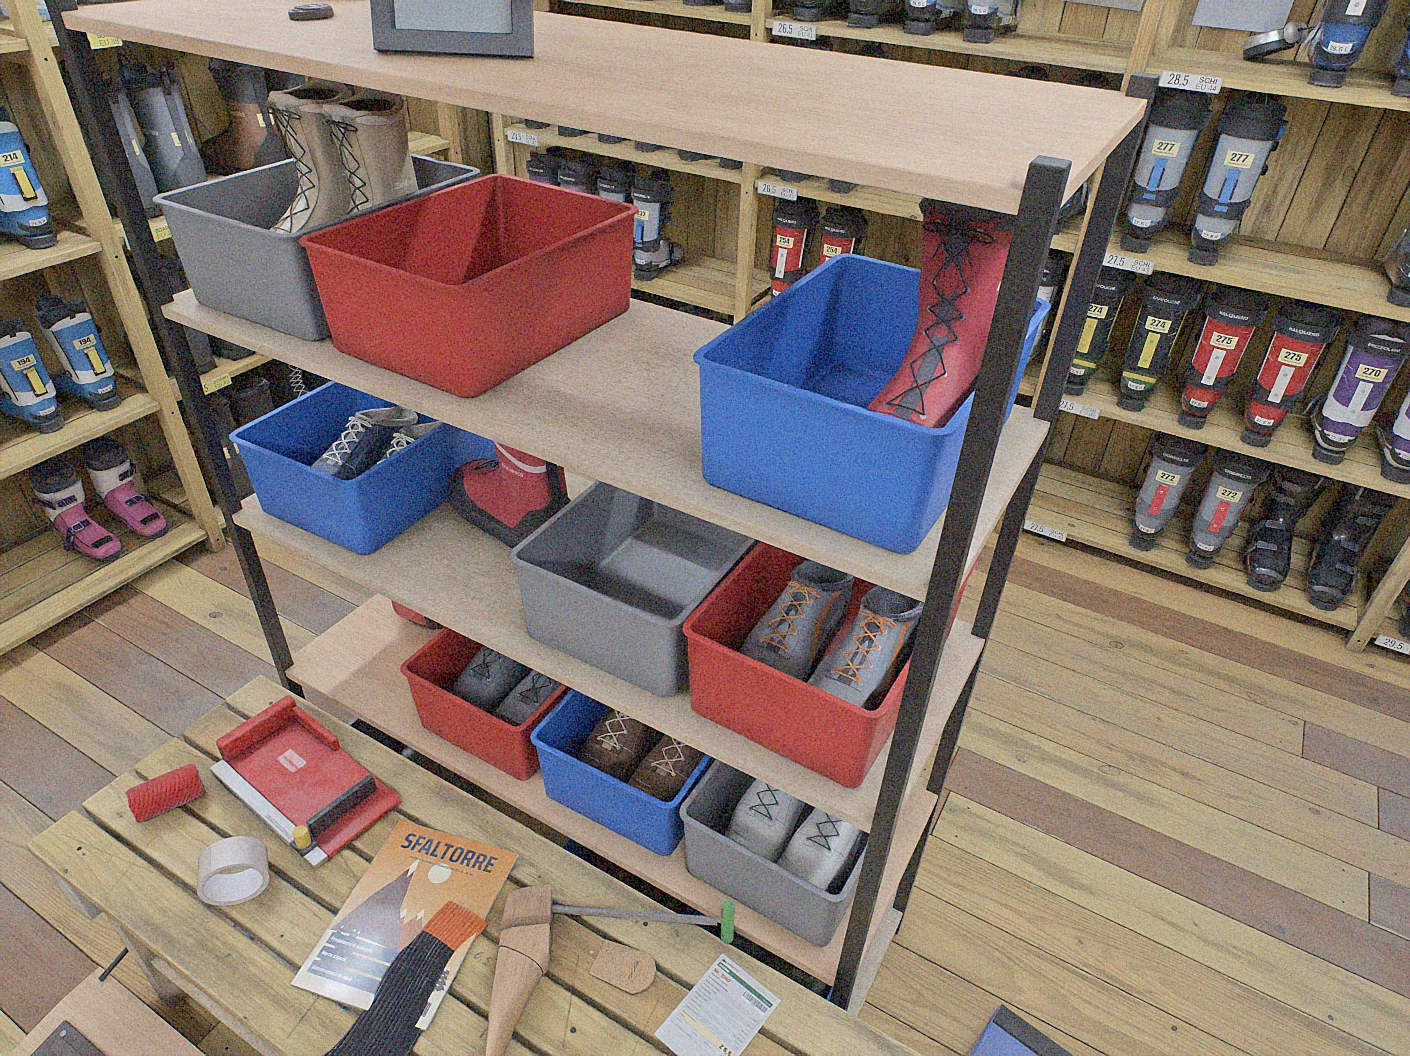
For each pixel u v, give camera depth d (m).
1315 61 2.017
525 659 1.293
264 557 2.725
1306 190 2.430
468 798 1.525
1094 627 2.610
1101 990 1.770
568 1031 1.233
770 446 0.916
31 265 2.059
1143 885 1.957
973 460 0.771
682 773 1.506
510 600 1.385
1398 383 2.545
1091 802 2.125
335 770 1.546
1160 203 2.294
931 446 0.820
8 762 2.103
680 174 3.355
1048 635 2.576
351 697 1.706
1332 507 2.636
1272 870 1.998
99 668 2.345
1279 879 1.980
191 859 1.416
